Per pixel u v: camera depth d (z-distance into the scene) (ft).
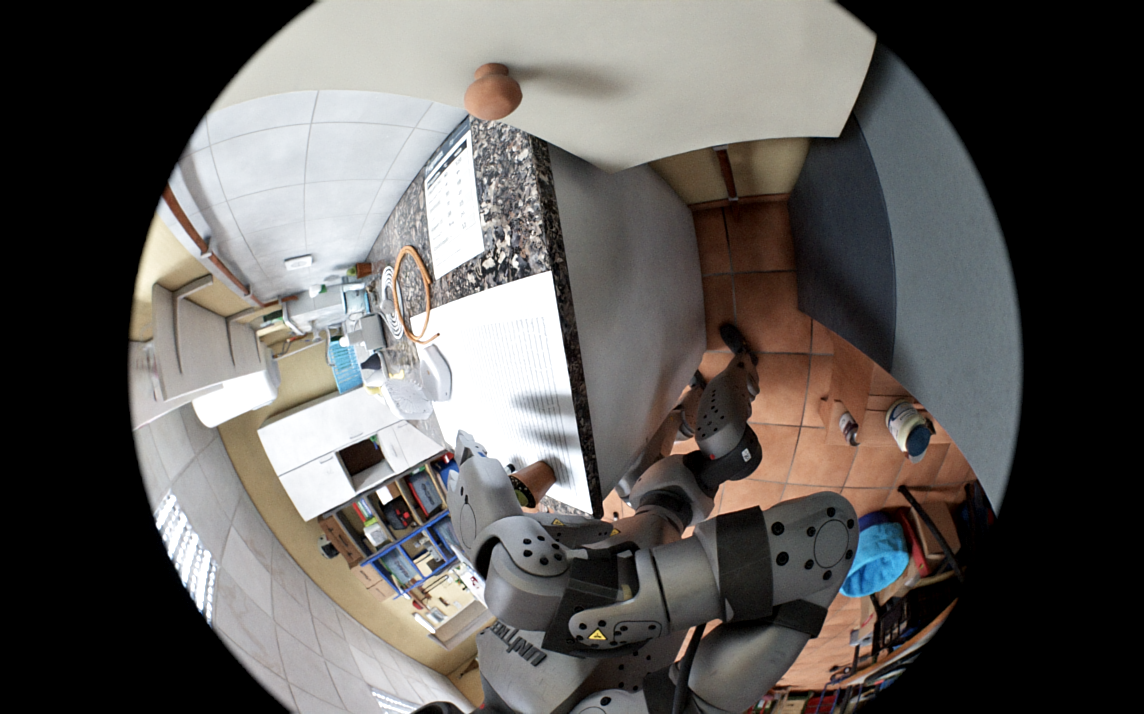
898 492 1.569
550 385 0.918
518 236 0.805
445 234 1.060
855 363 1.401
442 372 1.348
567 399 0.888
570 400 0.881
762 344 2.732
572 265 0.877
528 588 0.337
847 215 0.714
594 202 0.978
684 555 0.368
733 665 0.196
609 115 0.505
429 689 4.484
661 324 1.638
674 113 0.482
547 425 0.997
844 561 0.219
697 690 0.184
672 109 0.464
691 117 0.491
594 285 0.991
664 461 1.403
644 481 1.365
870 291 0.656
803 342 2.394
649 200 1.511
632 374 1.291
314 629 2.241
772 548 0.293
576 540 0.660
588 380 0.978
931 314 0.255
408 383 1.460
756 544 0.300
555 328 0.825
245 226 0.527
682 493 1.155
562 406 0.914
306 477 4.533
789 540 0.289
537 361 0.921
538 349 0.900
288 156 0.400
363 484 6.291
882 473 1.806
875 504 1.864
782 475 2.893
